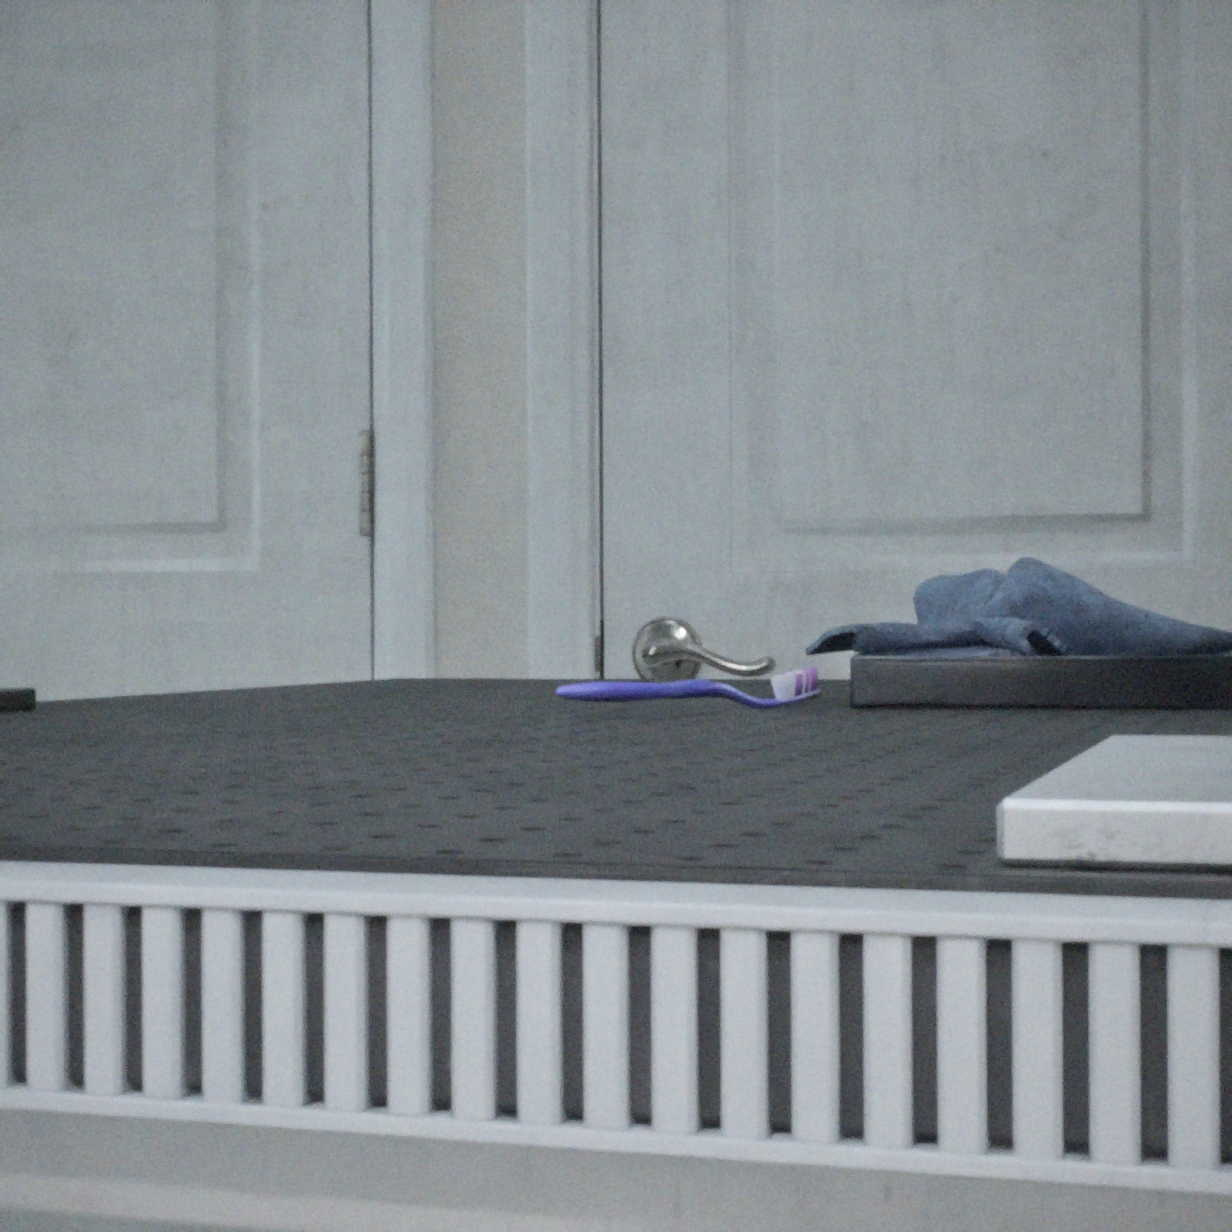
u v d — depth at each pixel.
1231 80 1.804
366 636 2.036
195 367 2.093
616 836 0.469
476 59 2.004
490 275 2.000
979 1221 0.405
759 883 0.406
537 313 1.969
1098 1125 0.359
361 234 2.038
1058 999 0.362
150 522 2.107
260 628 2.069
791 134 1.918
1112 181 1.835
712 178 1.937
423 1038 0.396
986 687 1.129
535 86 1.970
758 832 0.476
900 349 1.888
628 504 1.960
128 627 2.111
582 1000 0.389
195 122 2.093
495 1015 0.393
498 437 1.997
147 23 2.109
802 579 1.912
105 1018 0.415
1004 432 1.861
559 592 1.963
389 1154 0.440
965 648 1.246
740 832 0.476
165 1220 0.456
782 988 0.378
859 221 1.899
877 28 1.895
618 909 0.383
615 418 1.964
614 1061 0.384
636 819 0.509
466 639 2.006
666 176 1.950
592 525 1.962
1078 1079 0.363
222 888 0.407
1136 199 1.829
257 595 2.070
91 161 2.127
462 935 0.393
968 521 1.875
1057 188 1.848
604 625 1.966
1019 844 0.405
